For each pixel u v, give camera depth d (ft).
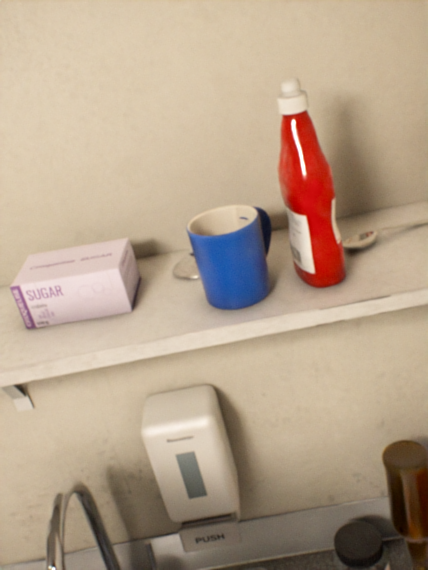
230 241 2.466
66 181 3.016
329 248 2.537
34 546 4.052
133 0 2.685
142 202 3.072
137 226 3.126
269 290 2.656
